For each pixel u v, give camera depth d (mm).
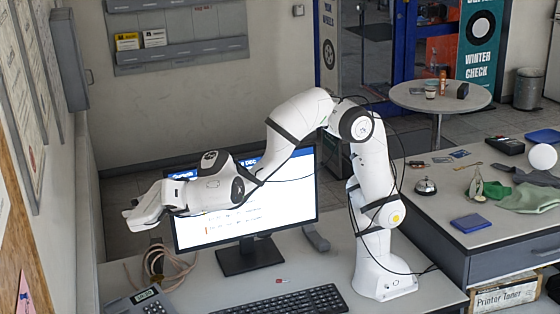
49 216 1342
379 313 1766
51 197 1441
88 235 1840
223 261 2043
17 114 1081
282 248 2123
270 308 1780
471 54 5171
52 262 1253
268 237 2198
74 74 2505
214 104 4527
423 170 2283
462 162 2331
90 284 1598
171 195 1345
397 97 3652
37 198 1127
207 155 1432
